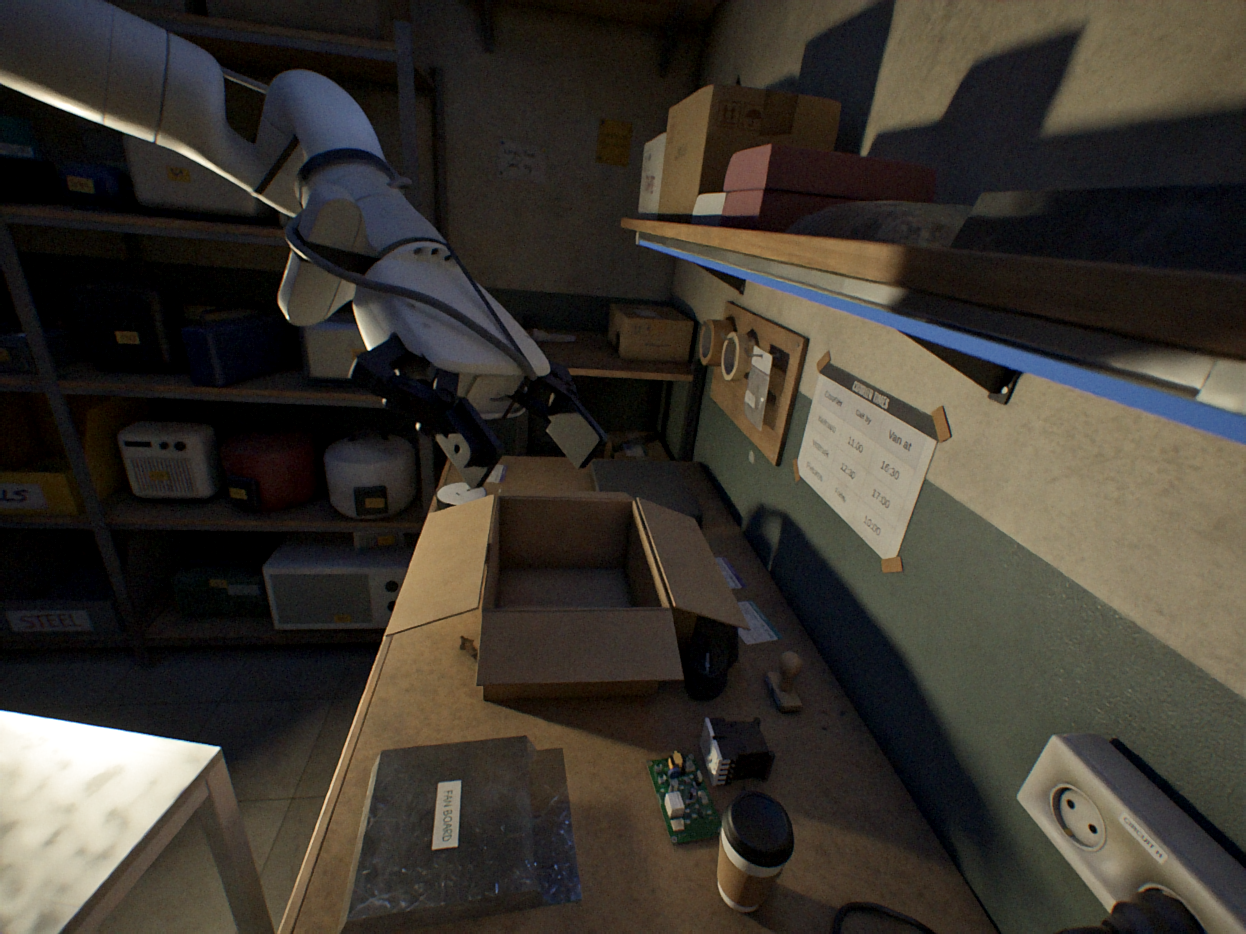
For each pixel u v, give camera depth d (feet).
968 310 0.834
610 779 2.142
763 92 2.529
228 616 6.112
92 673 5.739
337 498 5.424
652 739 2.325
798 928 1.739
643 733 2.348
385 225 1.182
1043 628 1.667
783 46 3.577
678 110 2.990
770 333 3.552
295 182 1.303
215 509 5.454
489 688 2.402
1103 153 1.530
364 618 5.996
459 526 2.866
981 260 0.783
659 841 1.945
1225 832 1.223
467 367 1.055
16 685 5.526
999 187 1.871
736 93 2.513
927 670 2.141
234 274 5.723
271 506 5.449
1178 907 1.145
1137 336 0.602
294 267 1.093
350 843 1.847
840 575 2.754
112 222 4.184
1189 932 1.114
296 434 5.593
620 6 4.850
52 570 6.262
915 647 2.211
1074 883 1.552
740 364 3.721
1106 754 1.401
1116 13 1.506
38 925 1.528
